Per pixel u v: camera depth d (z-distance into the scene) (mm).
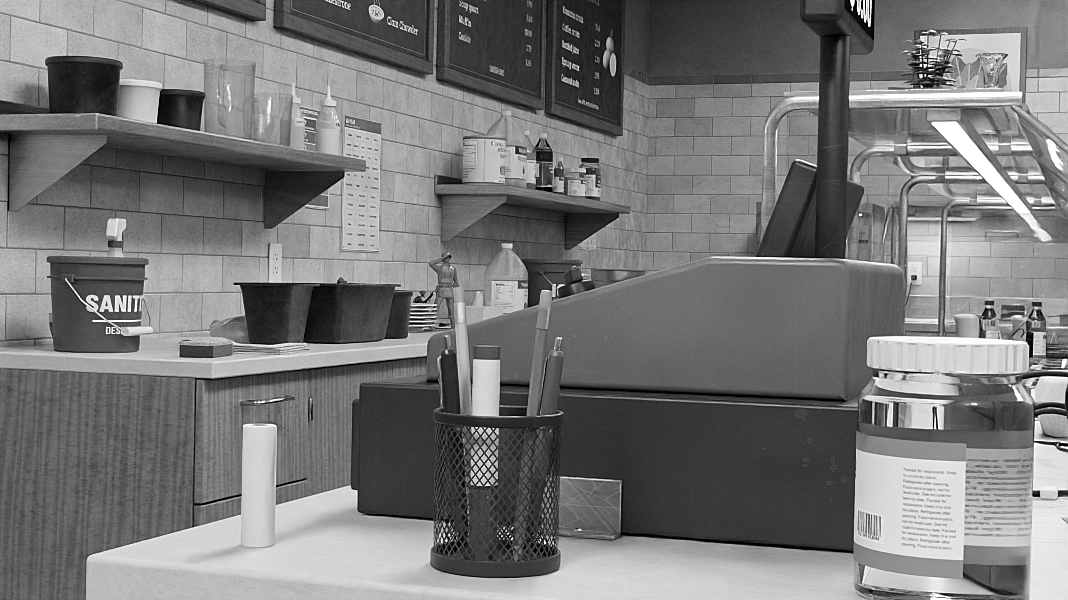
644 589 931
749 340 1123
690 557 1041
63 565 3216
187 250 4152
